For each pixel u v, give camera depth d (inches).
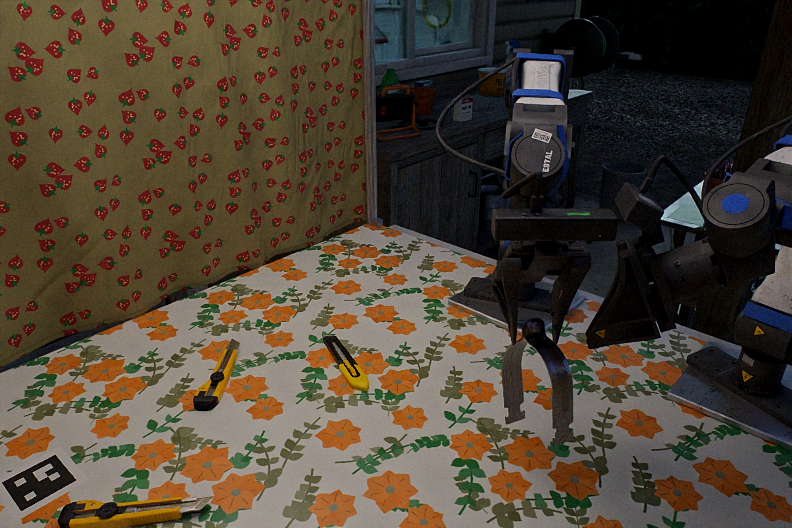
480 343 40.89
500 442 32.36
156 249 44.65
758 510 28.14
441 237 105.36
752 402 34.33
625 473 30.32
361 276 49.72
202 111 43.56
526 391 36.26
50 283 39.59
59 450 31.69
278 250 53.33
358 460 31.18
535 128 25.67
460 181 104.54
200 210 45.87
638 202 23.05
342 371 37.58
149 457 31.30
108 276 41.60
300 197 52.54
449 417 34.17
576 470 30.53
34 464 30.76
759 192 21.98
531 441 32.42
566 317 43.91
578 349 40.24
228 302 45.86
